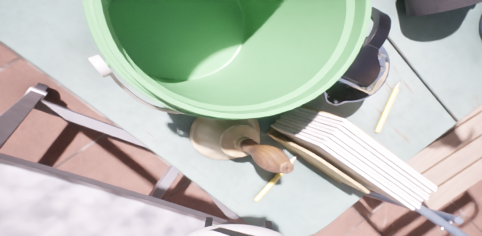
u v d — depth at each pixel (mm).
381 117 551
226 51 462
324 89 290
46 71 414
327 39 318
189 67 453
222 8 450
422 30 545
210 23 450
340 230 1518
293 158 520
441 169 997
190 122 472
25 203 439
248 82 371
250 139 418
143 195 514
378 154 420
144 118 454
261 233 222
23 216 441
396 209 1581
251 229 224
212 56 458
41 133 1116
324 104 524
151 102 452
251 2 431
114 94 438
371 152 418
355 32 295
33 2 398
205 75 460
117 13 418
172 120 464
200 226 510
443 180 1007
